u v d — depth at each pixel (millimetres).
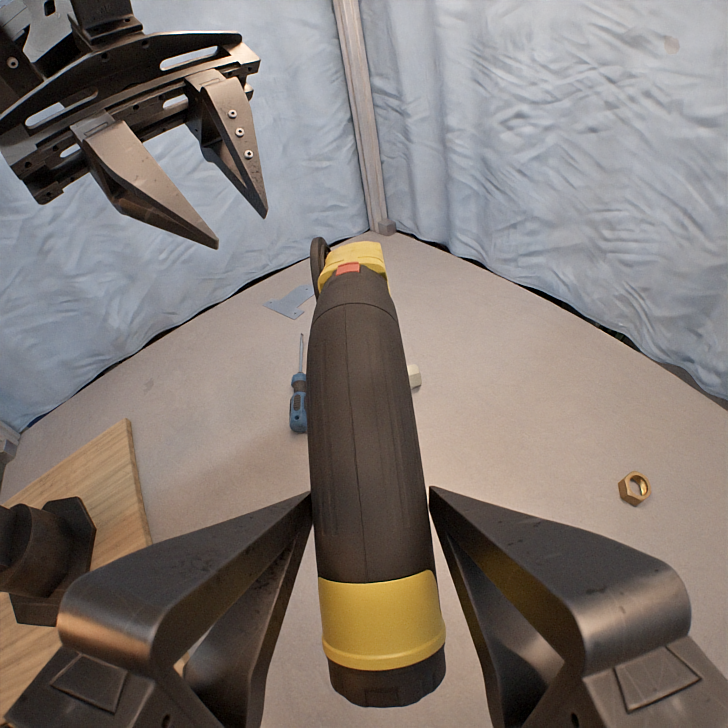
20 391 494
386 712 198
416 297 621
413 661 63
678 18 159
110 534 334
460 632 243
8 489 413
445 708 193
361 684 61
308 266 781
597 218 404
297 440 433
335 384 97
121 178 100
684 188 273
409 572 75
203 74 119
